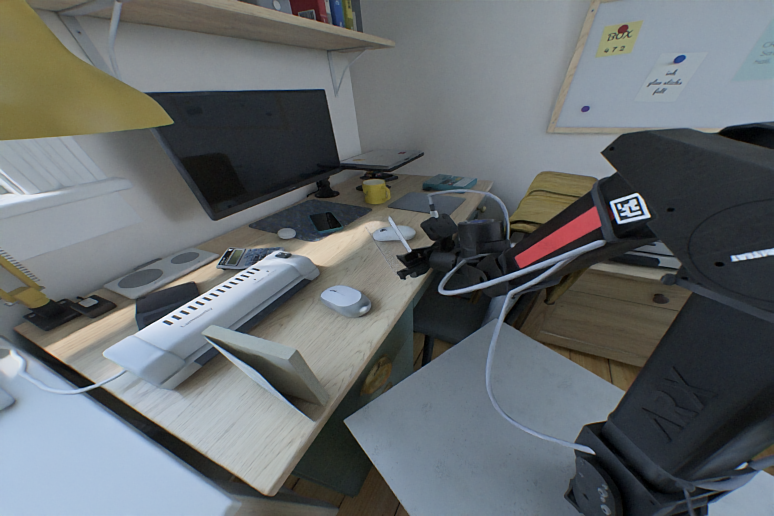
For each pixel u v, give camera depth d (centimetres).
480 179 121.1
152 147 62.0
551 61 85.4
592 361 109.4
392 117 117.0
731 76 73.1
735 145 10.9
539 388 37.0
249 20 55.1
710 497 19.1
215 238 78.3
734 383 12.7
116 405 62.4
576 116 91.8
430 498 27.5
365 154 112.8
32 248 49.7
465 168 120.2
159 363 35.4
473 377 38.8
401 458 30.6
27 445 31.0
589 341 103.0
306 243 73.5
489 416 34.1
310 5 68.7
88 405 34.8
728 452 14.4
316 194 107.9
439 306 83.7
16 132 18.5
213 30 61.7
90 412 34.0
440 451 31.0
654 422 16.8
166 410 35.2
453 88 100.8
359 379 44.8
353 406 46.2
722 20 67.5
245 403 35.6
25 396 36.3
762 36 66.9
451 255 43.3
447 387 37.7
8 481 28.1
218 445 31.4
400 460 30.4
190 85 64.8
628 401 18.5
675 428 15.7
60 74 19.5
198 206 74.7
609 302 86.3
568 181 64.8
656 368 16.1
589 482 21.9
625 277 77.0
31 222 48.6
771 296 9.8
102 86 21.0
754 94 73.7
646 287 77.8
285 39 74.8
